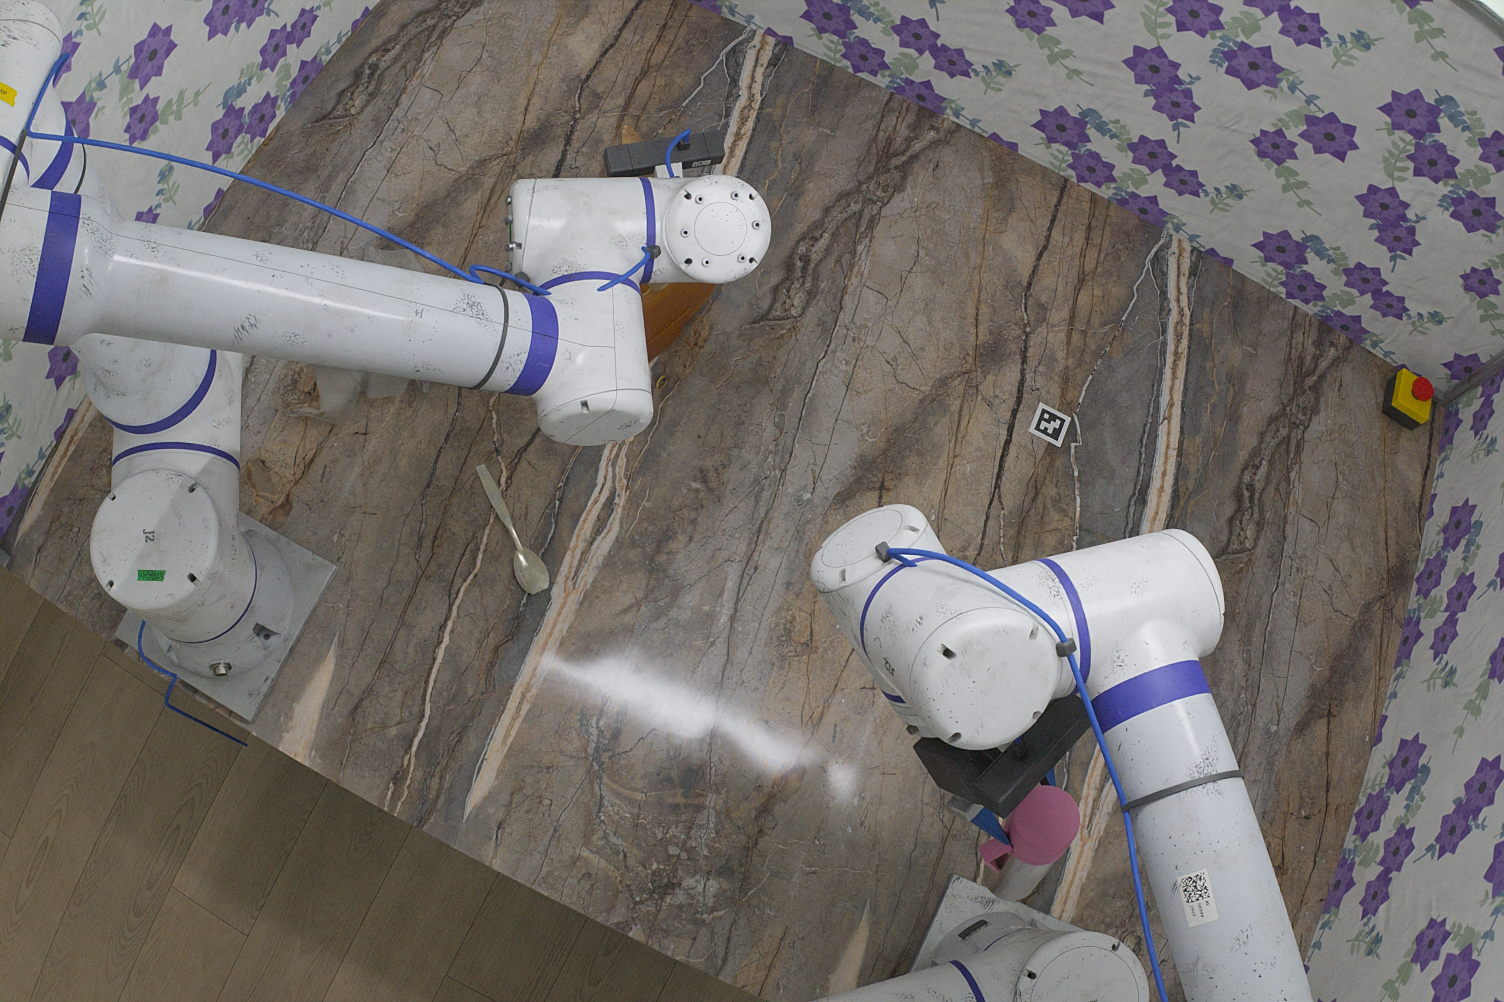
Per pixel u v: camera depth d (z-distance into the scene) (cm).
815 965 142.3
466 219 167.6
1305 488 173.7
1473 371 173.9
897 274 174.5
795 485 161.8
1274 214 169.2
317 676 144.6
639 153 122.1
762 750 150.0
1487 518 156.1
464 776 143.6
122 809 201.9
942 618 78.3
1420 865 134.6
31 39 72.0
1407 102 136.6
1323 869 154.9
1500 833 120.3
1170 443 172.4
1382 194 153.6
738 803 147.5
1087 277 179.4
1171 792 76.7
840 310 171.2
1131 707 79.8
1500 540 150.0
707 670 152.3
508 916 208.0
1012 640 77.0
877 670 88.0
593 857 142.8
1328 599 168.3
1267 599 166.8
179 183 150.5
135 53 124.3
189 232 80.2
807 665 154.3
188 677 140.1
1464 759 136.2
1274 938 71.9
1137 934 148.7
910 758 152.3
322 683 144.5
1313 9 132.3
